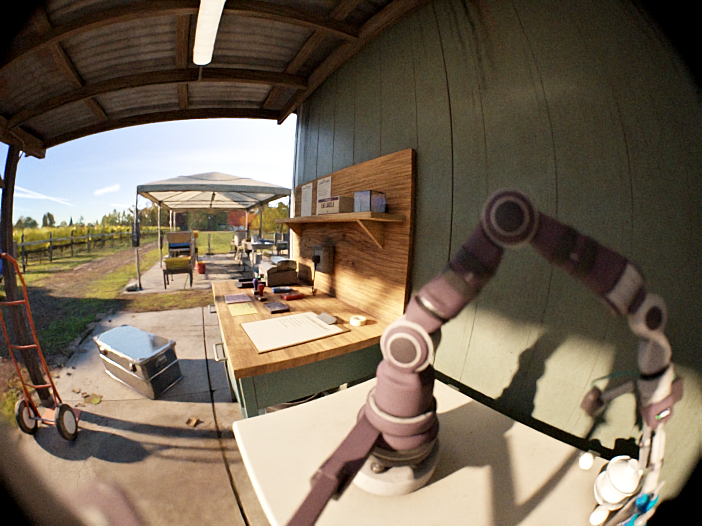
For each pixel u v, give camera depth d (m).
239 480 0.839
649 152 0.155
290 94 1.583
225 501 0.690
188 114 1.382
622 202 0.246
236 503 0.696
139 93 0.951
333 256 1.153
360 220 0.786
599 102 0.225
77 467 0.417
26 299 0.511
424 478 0.262
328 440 0.387
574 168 0.331
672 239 0.143
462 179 0.595
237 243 8.619
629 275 0.110
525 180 0.442
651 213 0.185
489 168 0.520
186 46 0.687
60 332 1.584
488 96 0.469
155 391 1.284
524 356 0.463
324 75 1.137
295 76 1.248
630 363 0.223
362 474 0.271
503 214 0.191
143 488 0.569
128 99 0.936
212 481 0.786
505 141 0.465
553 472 0.213
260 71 1.121
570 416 0.329
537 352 0.435
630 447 0.150
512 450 0.303
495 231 0.202
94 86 0.570
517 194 0.184
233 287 1.261
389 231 0.827
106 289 3.576
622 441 0.179
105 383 1.207
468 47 0.462
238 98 1.493
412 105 0.700
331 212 0.906
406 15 0.601
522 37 0.313
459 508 0.214
